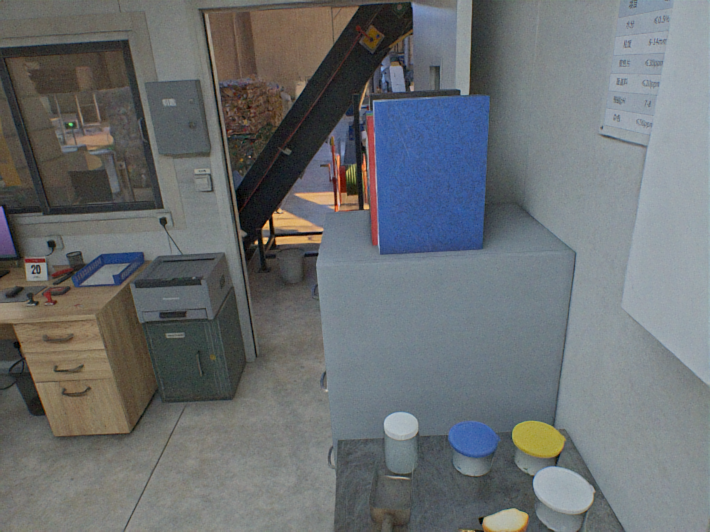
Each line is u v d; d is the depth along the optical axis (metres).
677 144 0.540
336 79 4.033
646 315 0.618
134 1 2.390
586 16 1.047
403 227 1.175
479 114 1.075
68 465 2.413
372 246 1.263
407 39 13.763
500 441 1.241
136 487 2.260
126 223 2.823
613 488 1.037
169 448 2.488
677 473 0.815
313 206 6.748
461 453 1.115
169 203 2.781
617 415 1.005
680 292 0.549
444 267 1.161
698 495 0.765
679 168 0.539
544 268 1.165
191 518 2.085
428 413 1.329
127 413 2.549
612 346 1.012
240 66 31.115
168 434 2.586
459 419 1.338
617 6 0.910
